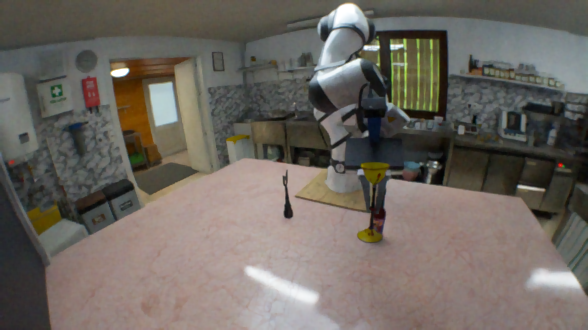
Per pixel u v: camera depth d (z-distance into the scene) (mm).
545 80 1300
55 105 1280
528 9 983
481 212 617
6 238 258
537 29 1229
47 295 335
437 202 738
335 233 657
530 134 1703
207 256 587
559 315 184
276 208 830
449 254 482
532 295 261
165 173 3877
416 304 370
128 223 749
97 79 1698
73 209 1609
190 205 887
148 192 3085
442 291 380
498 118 1929
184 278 501
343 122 793
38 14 697
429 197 781
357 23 503
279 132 2947
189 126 3556
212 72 3127
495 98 1879
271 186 1019
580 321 146
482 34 1697
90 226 1528
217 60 3156
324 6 2015
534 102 1560
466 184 1871
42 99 1134
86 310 339
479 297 327
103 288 422
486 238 493
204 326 368
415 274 451
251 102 3934
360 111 464
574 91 1156
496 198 674
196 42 2749
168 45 2379
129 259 551
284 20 2486
